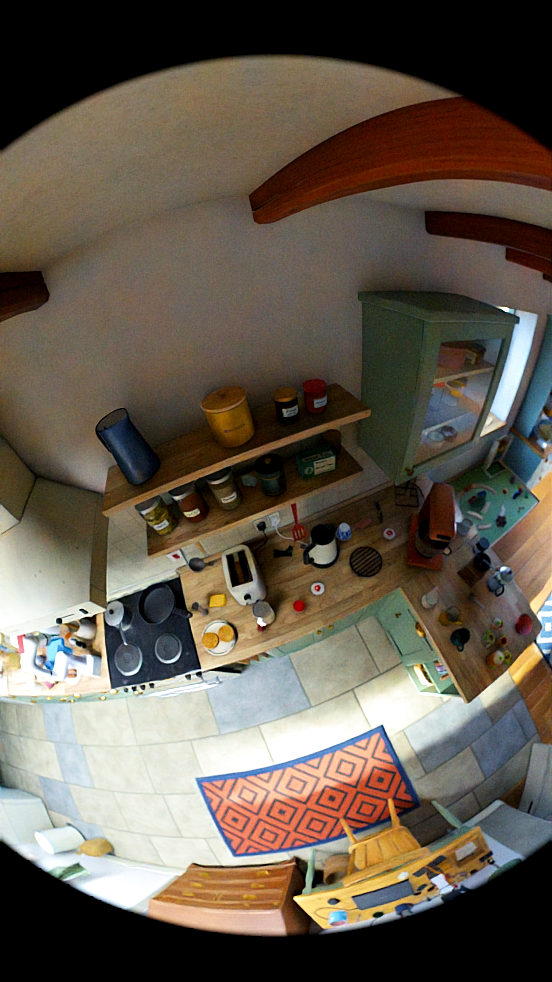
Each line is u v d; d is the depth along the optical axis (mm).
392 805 799
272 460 933
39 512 641
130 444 652
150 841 617
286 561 1412
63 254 312
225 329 678
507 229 269
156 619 1270
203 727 1499
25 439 615
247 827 849
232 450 759
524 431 1726
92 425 713
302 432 768
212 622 1226
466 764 894
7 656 962
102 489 896
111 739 1366
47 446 676
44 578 573
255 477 1082
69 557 635
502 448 1785
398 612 1383
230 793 1089
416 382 689
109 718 1510
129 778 1111
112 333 552
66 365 546
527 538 1970
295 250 550
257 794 1080
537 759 545
